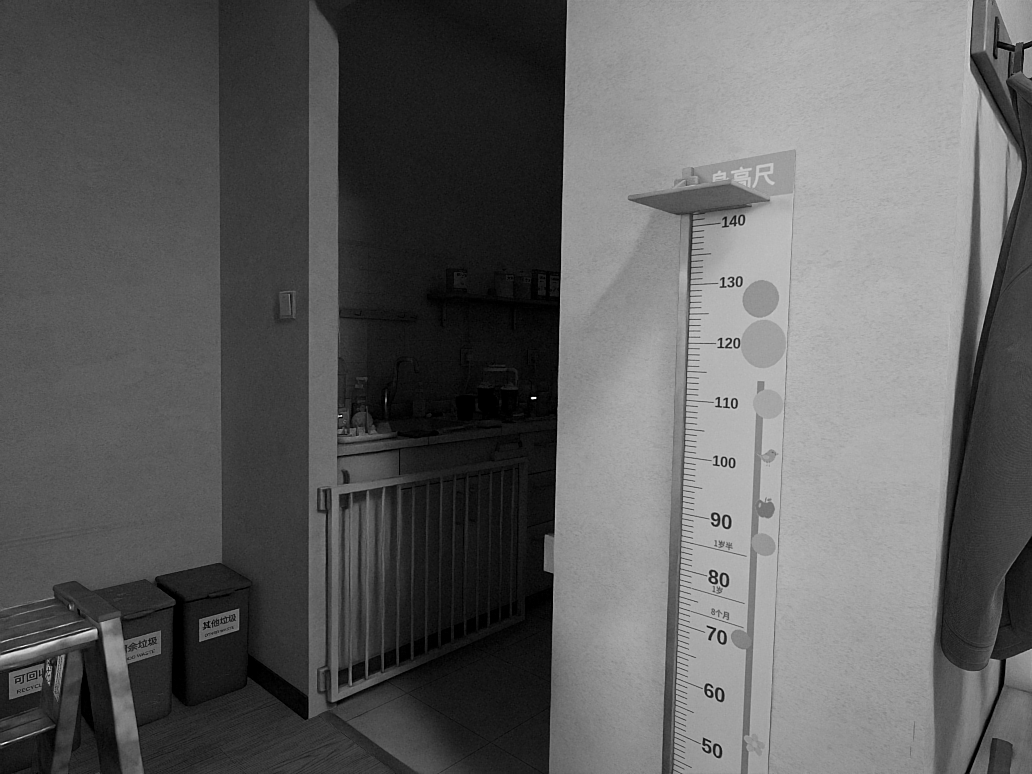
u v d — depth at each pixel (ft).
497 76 11.158
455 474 8.046
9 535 6.593
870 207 3.157
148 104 7.295
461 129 10.639
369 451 7.328
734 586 3.654
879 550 3.177
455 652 8.427
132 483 7.389
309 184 6.553
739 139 3.581
